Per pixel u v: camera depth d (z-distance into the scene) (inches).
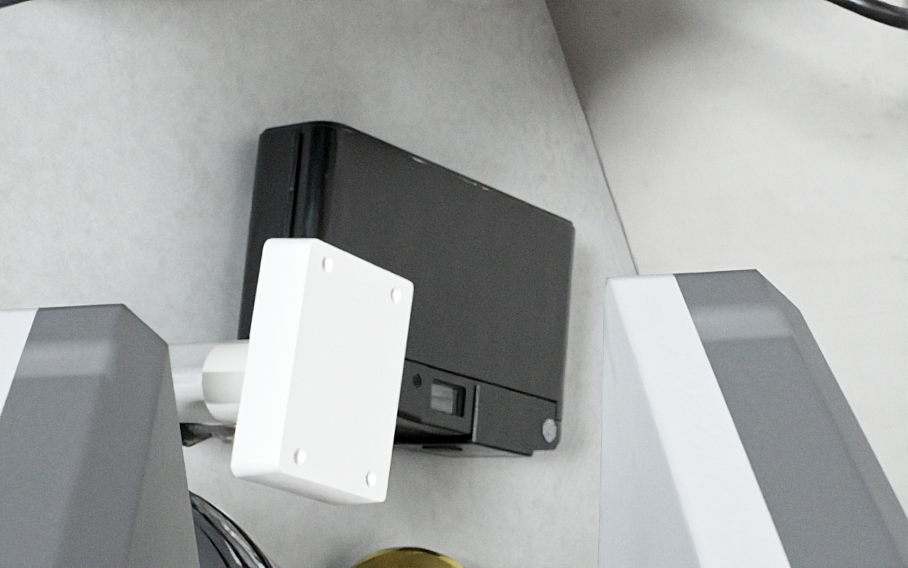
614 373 3.25
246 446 16.61
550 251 24.19
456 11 25.49
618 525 3.30
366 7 23.89
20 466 2.69
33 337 3.11
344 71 23.44
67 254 19.47
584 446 27.38
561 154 27.39
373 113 23.87
